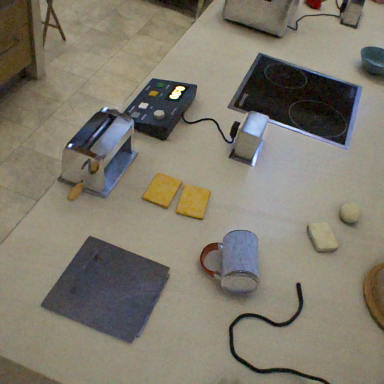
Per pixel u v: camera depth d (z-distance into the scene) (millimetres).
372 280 1204
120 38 3569
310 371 1023
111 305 1045
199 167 1400
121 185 1301
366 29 2225
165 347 1006
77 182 1253
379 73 1910
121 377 949
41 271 1081
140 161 1377
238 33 1996
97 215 1217
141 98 1534
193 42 1885
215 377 980
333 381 1016
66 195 1245
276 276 1178
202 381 970
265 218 1305
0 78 2707
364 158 1558
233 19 2028
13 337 968
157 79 1621
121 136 1255
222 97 1662
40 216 1185
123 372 956
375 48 1979
